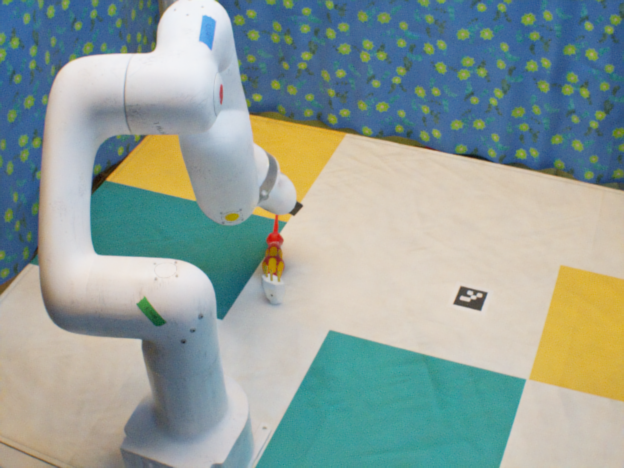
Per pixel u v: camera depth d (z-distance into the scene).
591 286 1.200
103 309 0.811
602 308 1.165
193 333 0.826
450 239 1.286
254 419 1.036
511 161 1.432
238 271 1.242
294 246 1.281
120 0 1.338
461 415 1.033
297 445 1.005
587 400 1.042
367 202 1.358
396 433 1.016
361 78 1.438
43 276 0.819
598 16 1.219
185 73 0.812
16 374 1.092
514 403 1.044
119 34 1.361
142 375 1.092
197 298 0.817
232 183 0.989
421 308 1.177
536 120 1.366
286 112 1.549
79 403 1.055
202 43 0.838
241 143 0.958
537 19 1.267
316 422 1.032
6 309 1.187
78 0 1.253
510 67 1.319
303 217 1.333
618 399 1.040
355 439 1.011
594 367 1.083
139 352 1.123
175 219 1.336
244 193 1.012
